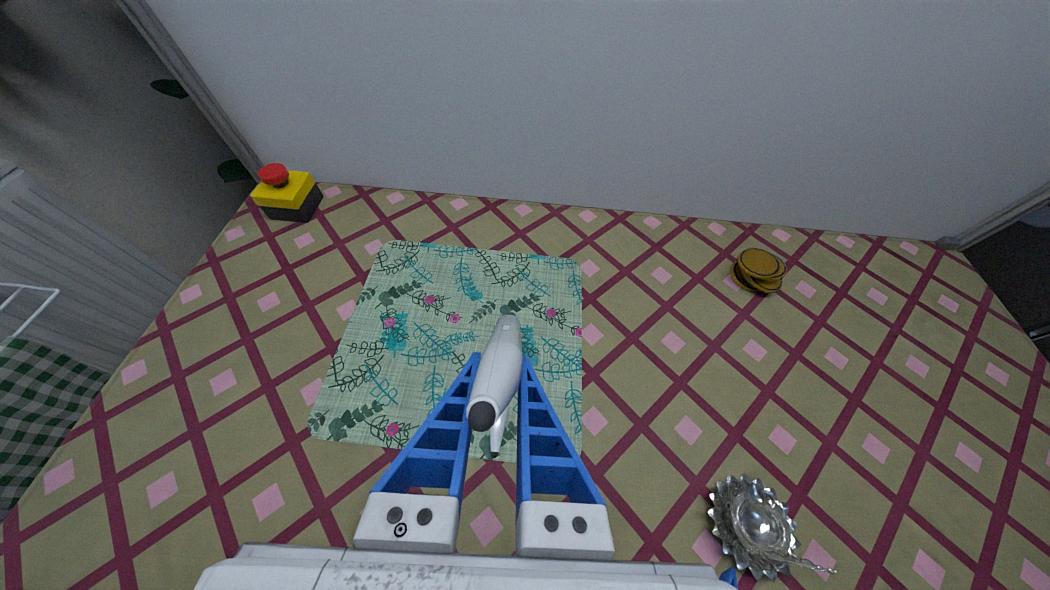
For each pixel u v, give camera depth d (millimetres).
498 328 187
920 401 437
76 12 712
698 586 83
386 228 559
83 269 675
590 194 581
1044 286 1482
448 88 448
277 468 365
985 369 466
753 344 472
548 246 553
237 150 547
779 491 373
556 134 491
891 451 401
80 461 359
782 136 462
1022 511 371
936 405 435
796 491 374
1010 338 495
